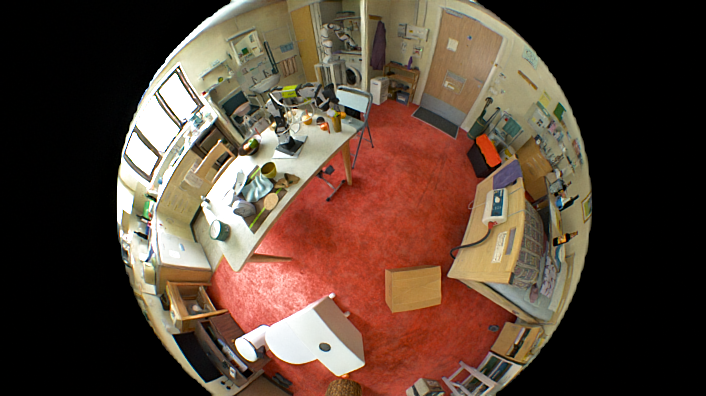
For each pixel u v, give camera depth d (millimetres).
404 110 2094
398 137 1814
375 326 1006
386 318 1032
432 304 821
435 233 1311
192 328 425
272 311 1058
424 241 1290
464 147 1760
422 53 1241
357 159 1680
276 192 712
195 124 944
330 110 633
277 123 616
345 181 1570
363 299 1118
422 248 1266
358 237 1340
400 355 844
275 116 575
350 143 1788
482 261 604
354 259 1264
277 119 592
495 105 1142
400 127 1901
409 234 1326
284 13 654
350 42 1308
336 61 1517
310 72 2056
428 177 1558
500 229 576
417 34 926
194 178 1152
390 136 1823
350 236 1346
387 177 1571
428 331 928
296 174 753
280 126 640
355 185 1547
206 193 1475
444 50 985
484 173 1405
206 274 1068
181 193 1039
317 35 1206
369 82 1826
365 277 1197
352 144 1780
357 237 1340
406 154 1693
